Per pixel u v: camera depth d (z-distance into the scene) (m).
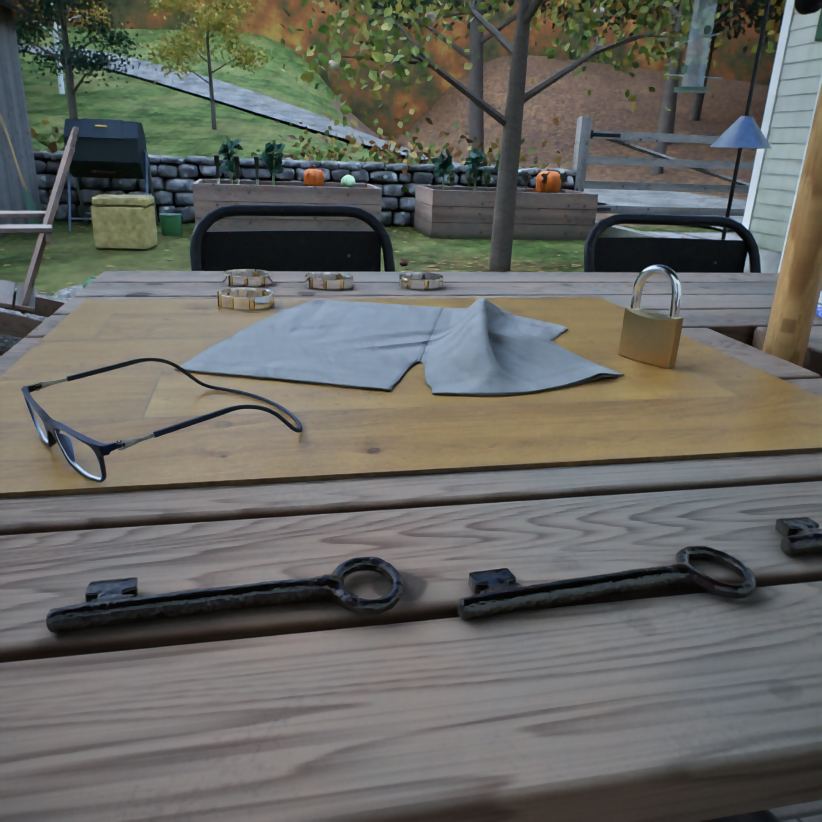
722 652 0.252
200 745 0.205
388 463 0.386
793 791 0.216
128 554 0.297
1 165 6.483
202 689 0.226
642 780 0.201
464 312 0.712
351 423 0.439
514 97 5.124
